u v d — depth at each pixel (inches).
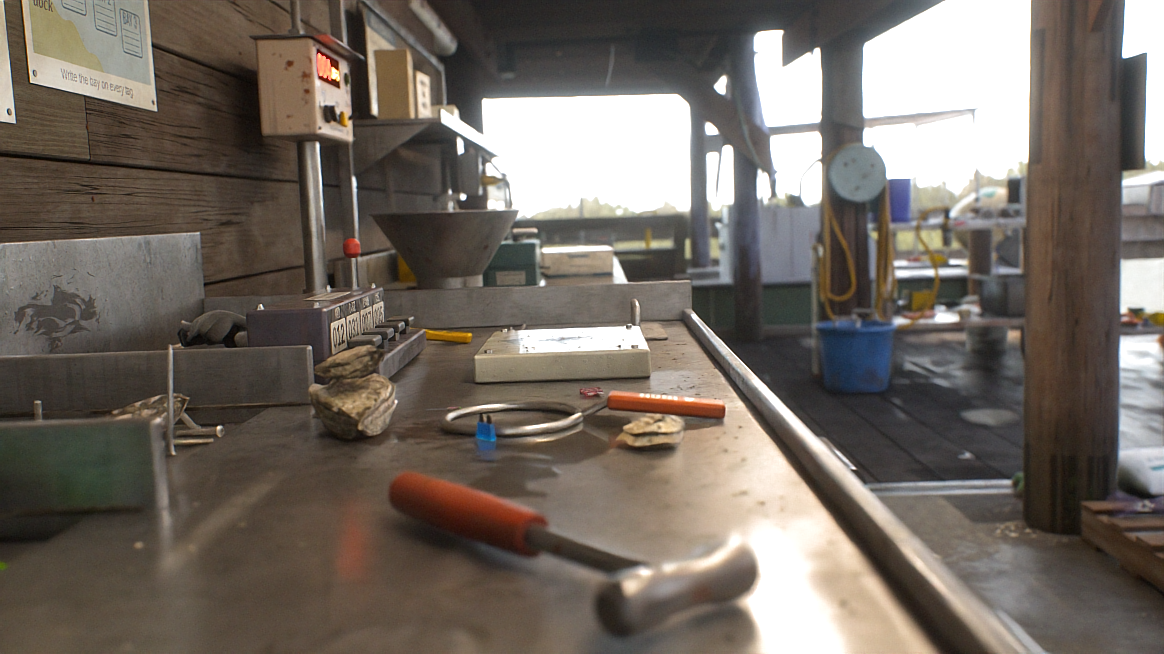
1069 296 131.82
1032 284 134.58
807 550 20.98
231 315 55.17
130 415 34.76
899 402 224.52
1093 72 127.95
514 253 105.28
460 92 251.20
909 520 142.26
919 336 329.99
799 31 272.37
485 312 64.18
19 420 39.62
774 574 19.69
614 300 64.01
